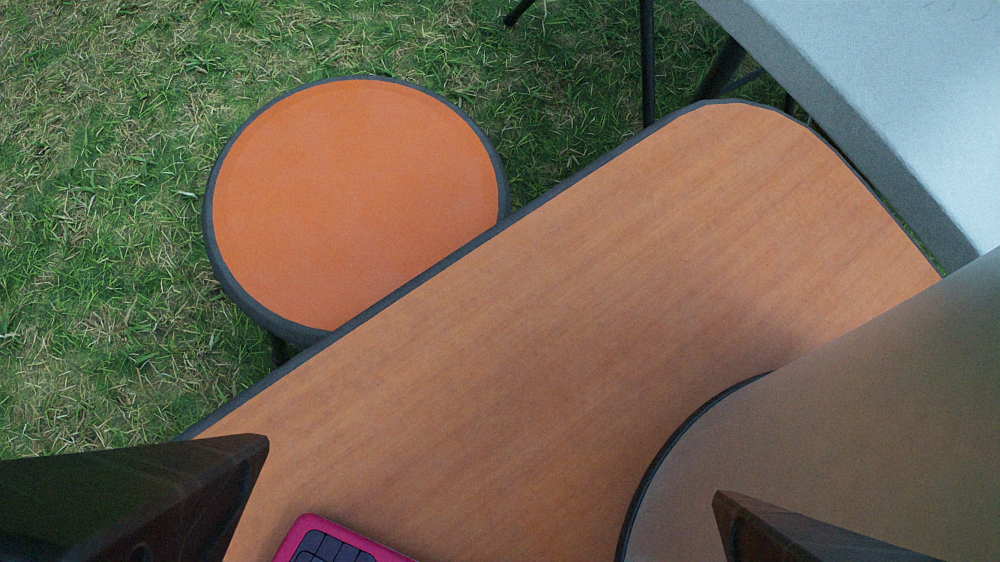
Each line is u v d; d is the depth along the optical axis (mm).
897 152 439
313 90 726
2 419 961
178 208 1137
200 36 1279
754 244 391
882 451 145
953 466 116
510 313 355
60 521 53
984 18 522
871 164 464
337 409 326
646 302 368
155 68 1239
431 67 1312
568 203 384
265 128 698
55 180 1126
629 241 380
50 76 1206
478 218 690
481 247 367
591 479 329
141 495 65
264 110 712
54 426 972
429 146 713
